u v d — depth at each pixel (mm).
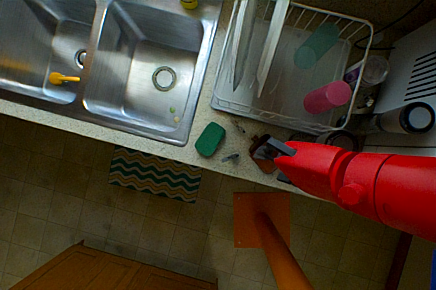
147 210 1506
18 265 1558
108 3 560
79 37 755
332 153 201
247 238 1467
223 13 549
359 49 537
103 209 1519
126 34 676
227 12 549
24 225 1548
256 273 1483
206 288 1323
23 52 670
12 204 1548
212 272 1496
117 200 1513
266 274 1480
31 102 575
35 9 672
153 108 750
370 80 473
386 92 496
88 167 1517
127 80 748
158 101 749
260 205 1457
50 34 741
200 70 553
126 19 635
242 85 548
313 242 1460
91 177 1518
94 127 571
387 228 1436
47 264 1179
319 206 1452
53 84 731
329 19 538
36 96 601
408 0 442
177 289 1252
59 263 1218
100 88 623
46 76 763
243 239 1468
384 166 157
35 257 1551
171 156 564
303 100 542
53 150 1525
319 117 541
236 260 1486
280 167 273
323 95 424
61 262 1228
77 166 1520
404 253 1375
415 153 382
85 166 1518
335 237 1453
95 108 607
